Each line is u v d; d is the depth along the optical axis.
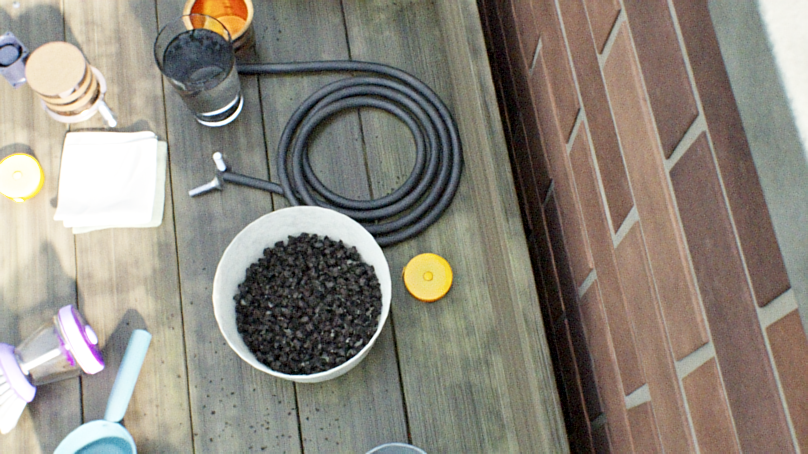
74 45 1.080
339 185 1.023
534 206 1.002
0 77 1.068
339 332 0.942
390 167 1.029
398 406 0.946
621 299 0.714
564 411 1.004
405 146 1.037
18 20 1.092
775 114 0.358
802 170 0.343
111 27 1.087
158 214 1.006
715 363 0.540
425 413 0.944
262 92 1.059
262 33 1.083
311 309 0.945
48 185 1.026
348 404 0.947
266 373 0.958
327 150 1.036
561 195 0.861
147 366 0.961
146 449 0.935
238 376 0.957
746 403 0.497
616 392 0.768
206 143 1.040
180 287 0.999
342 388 0.953
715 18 0.400
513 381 0.906
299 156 1.009
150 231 1.008
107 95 1.060
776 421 0.463
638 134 0.610
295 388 0.969
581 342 0.871
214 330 0.973
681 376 0.606
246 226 1.009
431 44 1.077
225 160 1.033
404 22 1.086
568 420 0.990
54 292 0.987
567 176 0.825
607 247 0.731
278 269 0.955
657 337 0.634
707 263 0.523
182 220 1.011
